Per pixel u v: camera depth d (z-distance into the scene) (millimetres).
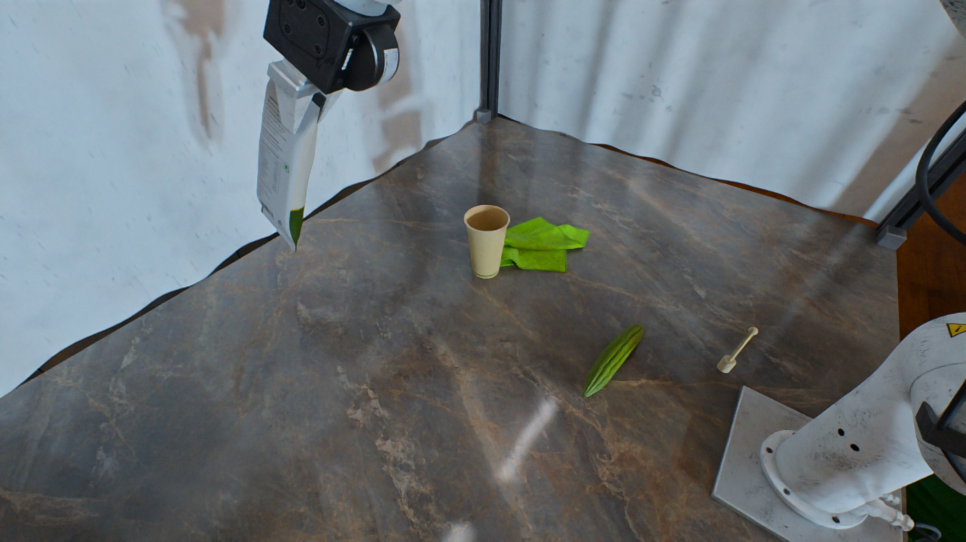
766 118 998
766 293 817
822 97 920
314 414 631
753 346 723
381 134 1096
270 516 529
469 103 1379
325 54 286
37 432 611
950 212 2399
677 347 722
